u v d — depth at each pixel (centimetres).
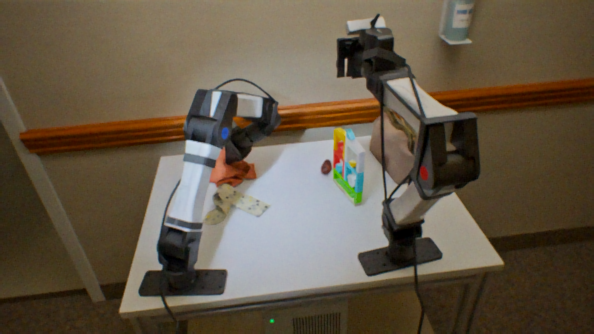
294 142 158.6
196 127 93.1
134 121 144.4
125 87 138.7
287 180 130.0
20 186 271.4
